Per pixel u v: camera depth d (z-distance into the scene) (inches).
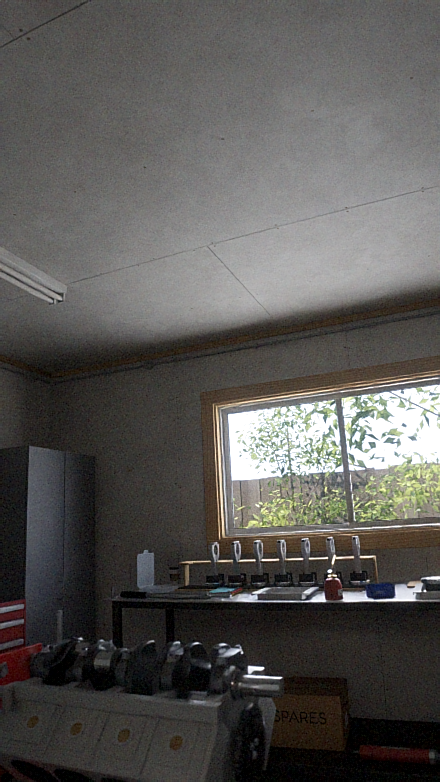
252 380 135.45
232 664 45.78
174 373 145.24
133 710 43.00
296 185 77.28
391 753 85.30
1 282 102.21
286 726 95.47
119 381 152.08
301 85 58.91
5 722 46.19
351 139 68.02
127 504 142.25
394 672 107.80
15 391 147.53
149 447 143.34
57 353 144.88
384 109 62.94
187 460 137.91
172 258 96.90
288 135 66.88
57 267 97.75
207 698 42.48
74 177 72.82
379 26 51.58
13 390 146.85
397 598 88.42
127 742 40.97
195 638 126.61
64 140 65.58
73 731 43.31
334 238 92.62
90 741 42.21
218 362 140.51
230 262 99.52
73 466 138.58
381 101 61.65
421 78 58.31
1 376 143.37
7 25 49.33
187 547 132.63
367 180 76.72
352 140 68.22
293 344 133.08
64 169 71.03
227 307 120.19
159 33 51.46
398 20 50.92
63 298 104.12
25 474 123.00
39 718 45.29
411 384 121.13
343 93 60.27
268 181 76.07
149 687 48.76
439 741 91.96
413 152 70.89
